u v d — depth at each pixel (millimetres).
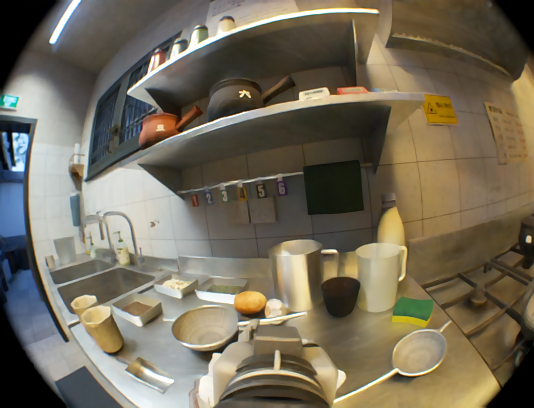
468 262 413
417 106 293
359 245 558
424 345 159
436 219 485
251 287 559
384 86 512
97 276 575
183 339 264
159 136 485
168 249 750
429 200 492
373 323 287
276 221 622
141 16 720
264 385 59
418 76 468
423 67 455
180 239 727
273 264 423
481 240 395
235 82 410
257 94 439
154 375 160
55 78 511
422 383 97
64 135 868
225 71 532
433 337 154
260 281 601
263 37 393
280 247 511
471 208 436
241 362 85
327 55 488
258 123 379
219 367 78
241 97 404
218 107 407
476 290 266
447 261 445
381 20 397
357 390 129
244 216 613
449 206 468
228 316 346
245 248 653
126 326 281
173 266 726
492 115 353
